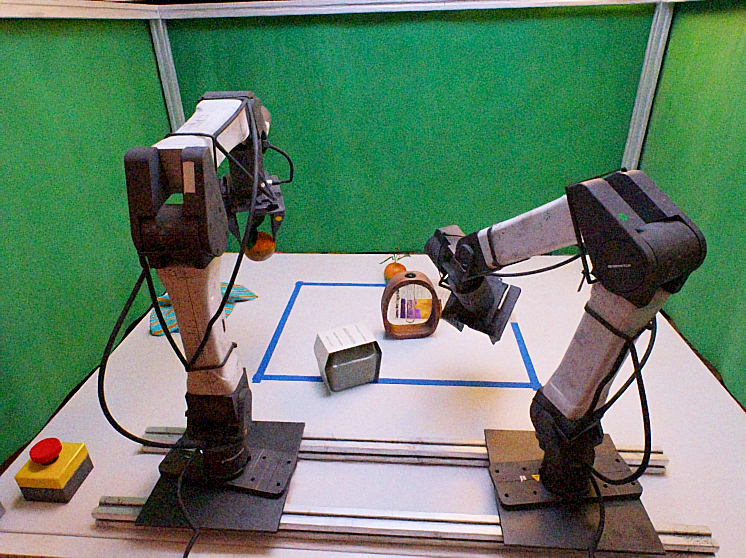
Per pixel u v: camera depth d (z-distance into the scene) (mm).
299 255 1477
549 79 1217
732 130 902
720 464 752
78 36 950
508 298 842
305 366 996
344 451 768
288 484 698
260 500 676
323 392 924
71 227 933
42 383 866
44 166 864
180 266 564
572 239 535
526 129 1273
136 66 1163
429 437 777
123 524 678
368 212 1426
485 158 1327
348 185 1385
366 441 779
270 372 982
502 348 1032
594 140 1277
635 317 494
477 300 772
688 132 1052
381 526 642
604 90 1220
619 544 605
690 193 1039
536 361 990
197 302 585
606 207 468
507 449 744
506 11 1158
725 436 801
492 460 726
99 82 1019
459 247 701
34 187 845
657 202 491
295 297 1249
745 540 643
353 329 932
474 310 814
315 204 1423
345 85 1264
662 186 1148
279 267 1408
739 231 888
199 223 534
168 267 563
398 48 1212
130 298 543
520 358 1000
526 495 660
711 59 974
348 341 897
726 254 921
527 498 656
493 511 691
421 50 1208
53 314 896
